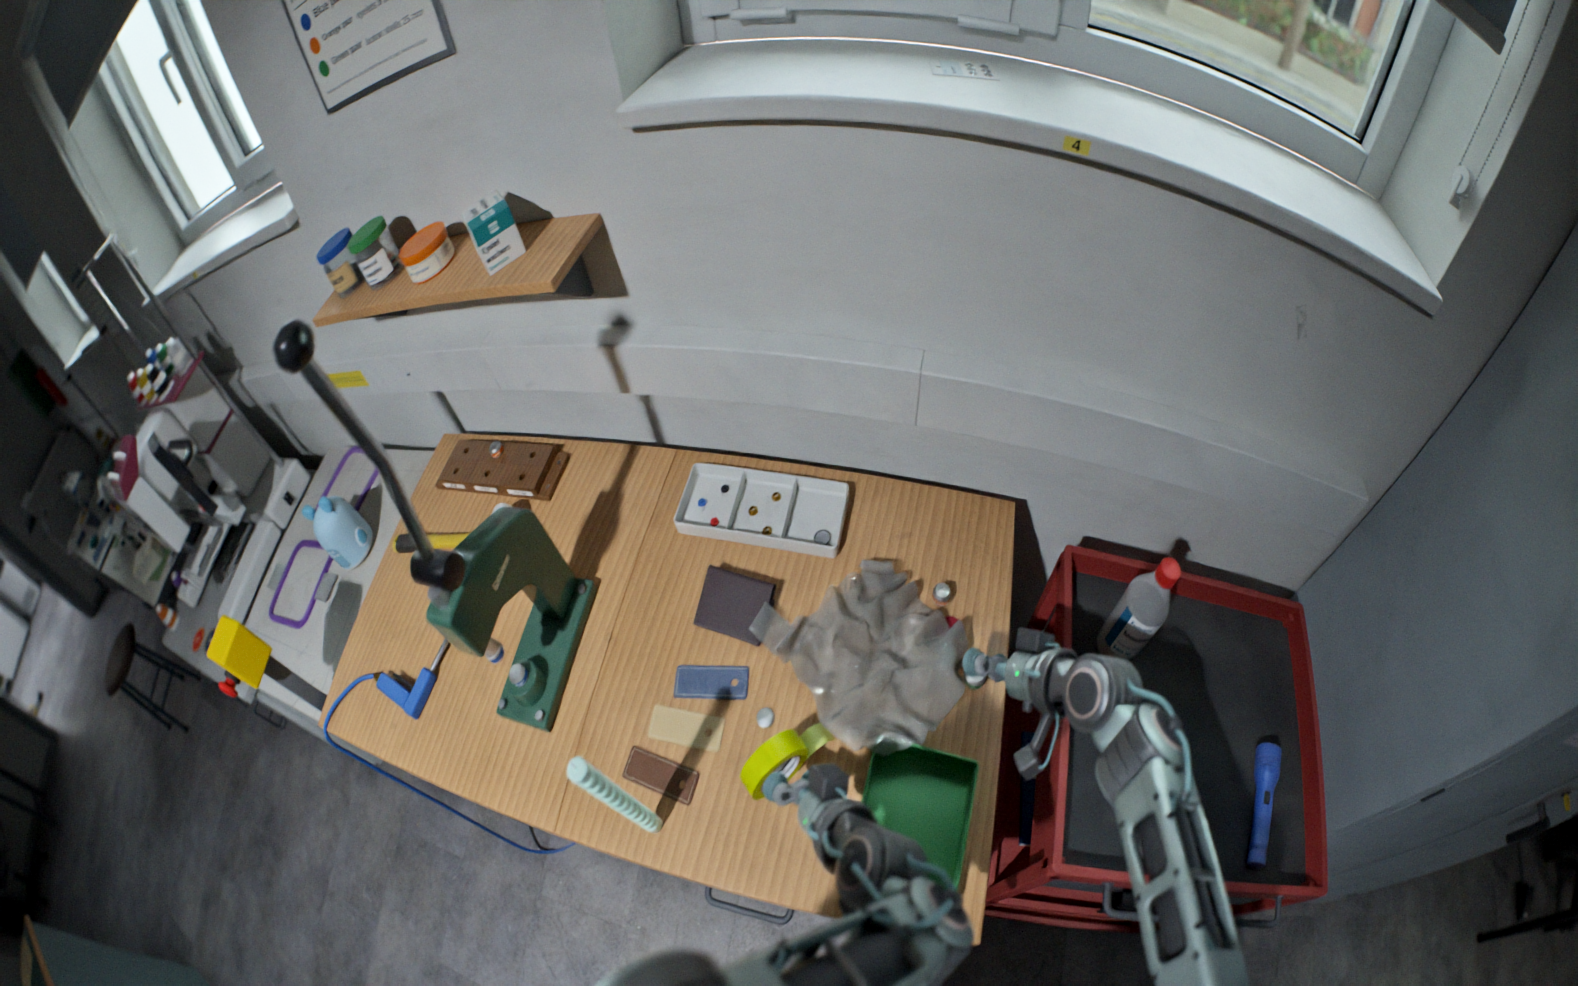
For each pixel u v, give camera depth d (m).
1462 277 0.410
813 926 1.486
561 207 0.693
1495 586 0.469
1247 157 0.509
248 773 1.628
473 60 0.492
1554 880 1.234
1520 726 0.405
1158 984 0.400
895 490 0.953
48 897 1.184
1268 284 0.568
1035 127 0.497
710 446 1.094
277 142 0.523
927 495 0.947
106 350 0.910
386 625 0.884
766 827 0.751
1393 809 0.652
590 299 0.834
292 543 1.057
